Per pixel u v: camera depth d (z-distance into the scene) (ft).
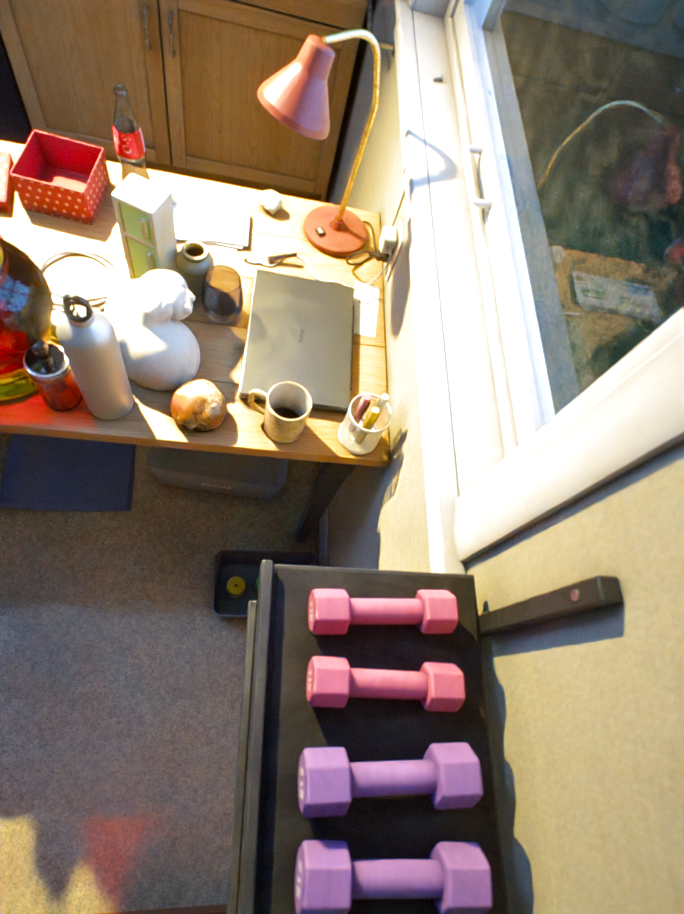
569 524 1.545
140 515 5.362
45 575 4.948
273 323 3.537
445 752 1.576
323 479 3.964
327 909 1.335
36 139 3.563
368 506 3.886
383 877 1.416
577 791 1.411
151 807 4.415
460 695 1.640
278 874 1.467
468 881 1.424
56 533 5.118
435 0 3.831
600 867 1.306
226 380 3.380
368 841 1.545
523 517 1.718
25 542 5.025
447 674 1.658
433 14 3.909
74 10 5.388
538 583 1.673
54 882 4.092
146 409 3.180
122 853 4.253
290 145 6.692
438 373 2.565
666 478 1.211
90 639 4.816
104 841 4.258
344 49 5.687
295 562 5.415
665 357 1.197
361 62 5.966
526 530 1.768
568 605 1.415
